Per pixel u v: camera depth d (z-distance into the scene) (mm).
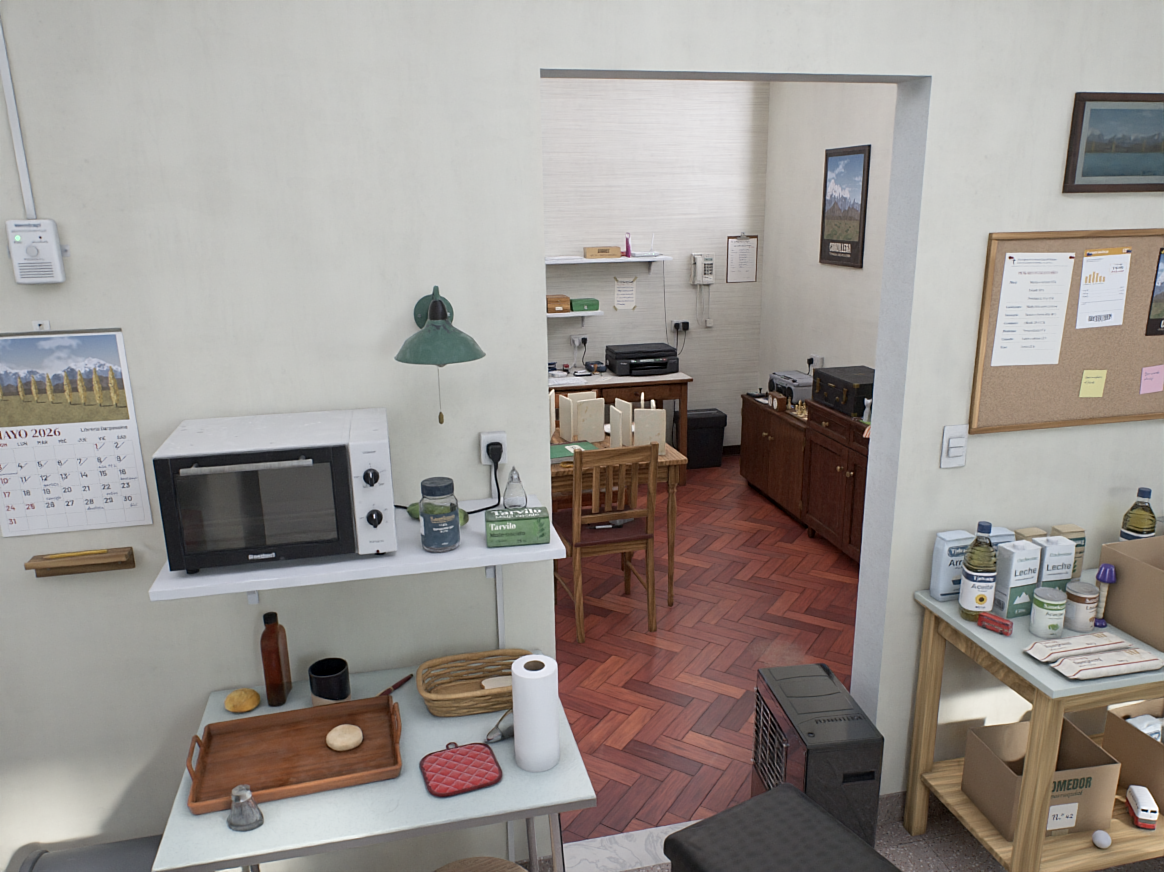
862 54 2045
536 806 1668
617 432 3935
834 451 4504
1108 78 2206
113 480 1907
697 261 5996
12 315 1781
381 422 1831
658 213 5928
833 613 4040
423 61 1833
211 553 1675
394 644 2164
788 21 1985
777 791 2203
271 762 1797
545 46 1880
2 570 1906
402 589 2131
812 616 4014
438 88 1853
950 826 2668
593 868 2522
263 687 2087
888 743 2614
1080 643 2110
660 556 4712
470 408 2052
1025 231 2267
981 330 2297
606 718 3250
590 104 5639
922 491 2405
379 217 1894
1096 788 2290
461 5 1822
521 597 2210
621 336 6096
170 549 1652
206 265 1840
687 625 3947
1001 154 2194
